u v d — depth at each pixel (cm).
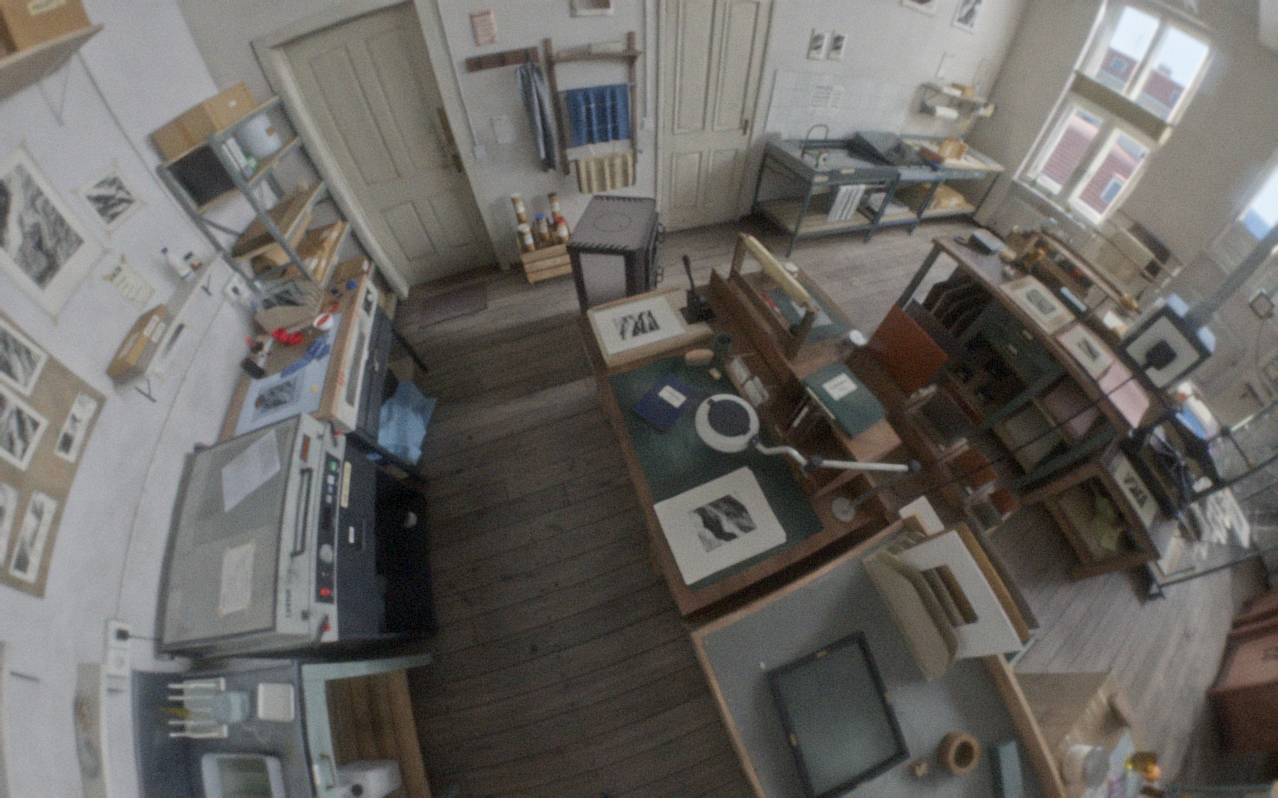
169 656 54.6
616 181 267.3
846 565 93.5
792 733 67.9
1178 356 27.9
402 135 207.8
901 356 127.0
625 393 146.5
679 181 308.4
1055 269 191.7
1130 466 126.7
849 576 91.6
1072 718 59.0
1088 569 139.9
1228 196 112.1
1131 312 131.0
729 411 105.5
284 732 59.2
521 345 260.8
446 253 294.1
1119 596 137.3
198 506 82.9
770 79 252.4
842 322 170.7
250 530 81.2
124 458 67.1
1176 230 174.4
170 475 85.8
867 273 320.2
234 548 77.2
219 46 100.4
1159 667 101.2
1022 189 333.3
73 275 50.0
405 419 202.0
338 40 143.5
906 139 338.0
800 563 173.3
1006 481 194.0
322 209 207.0
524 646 150.0
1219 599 107.1
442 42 164.0
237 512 83.8
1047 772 47.5
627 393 146.5
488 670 142.5
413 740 105.3
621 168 262.1
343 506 117.3
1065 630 134.5
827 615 85.9
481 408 228.3
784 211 334.8
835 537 112.1
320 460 110.2
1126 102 174.2
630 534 183.3
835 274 316.3
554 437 216.6
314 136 172.4
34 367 35.2
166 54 73.7
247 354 143.7
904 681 73.8
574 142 240.3
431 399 231.8
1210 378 172.6
